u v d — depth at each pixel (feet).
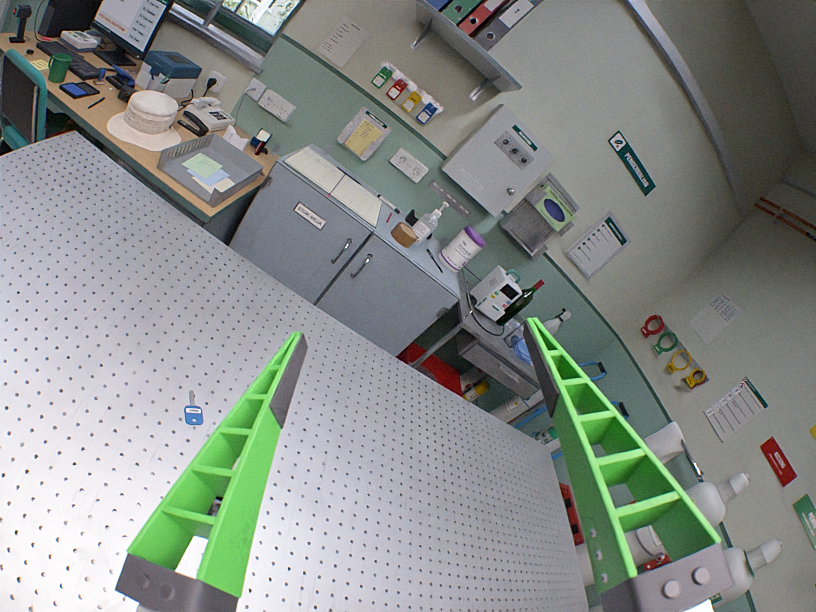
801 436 2.575
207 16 3.548
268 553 1.227
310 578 1.259
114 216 1.711
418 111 4.509
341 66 4.082
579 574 2.515
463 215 5.388
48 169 1.378
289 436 1.780
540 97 4.305
